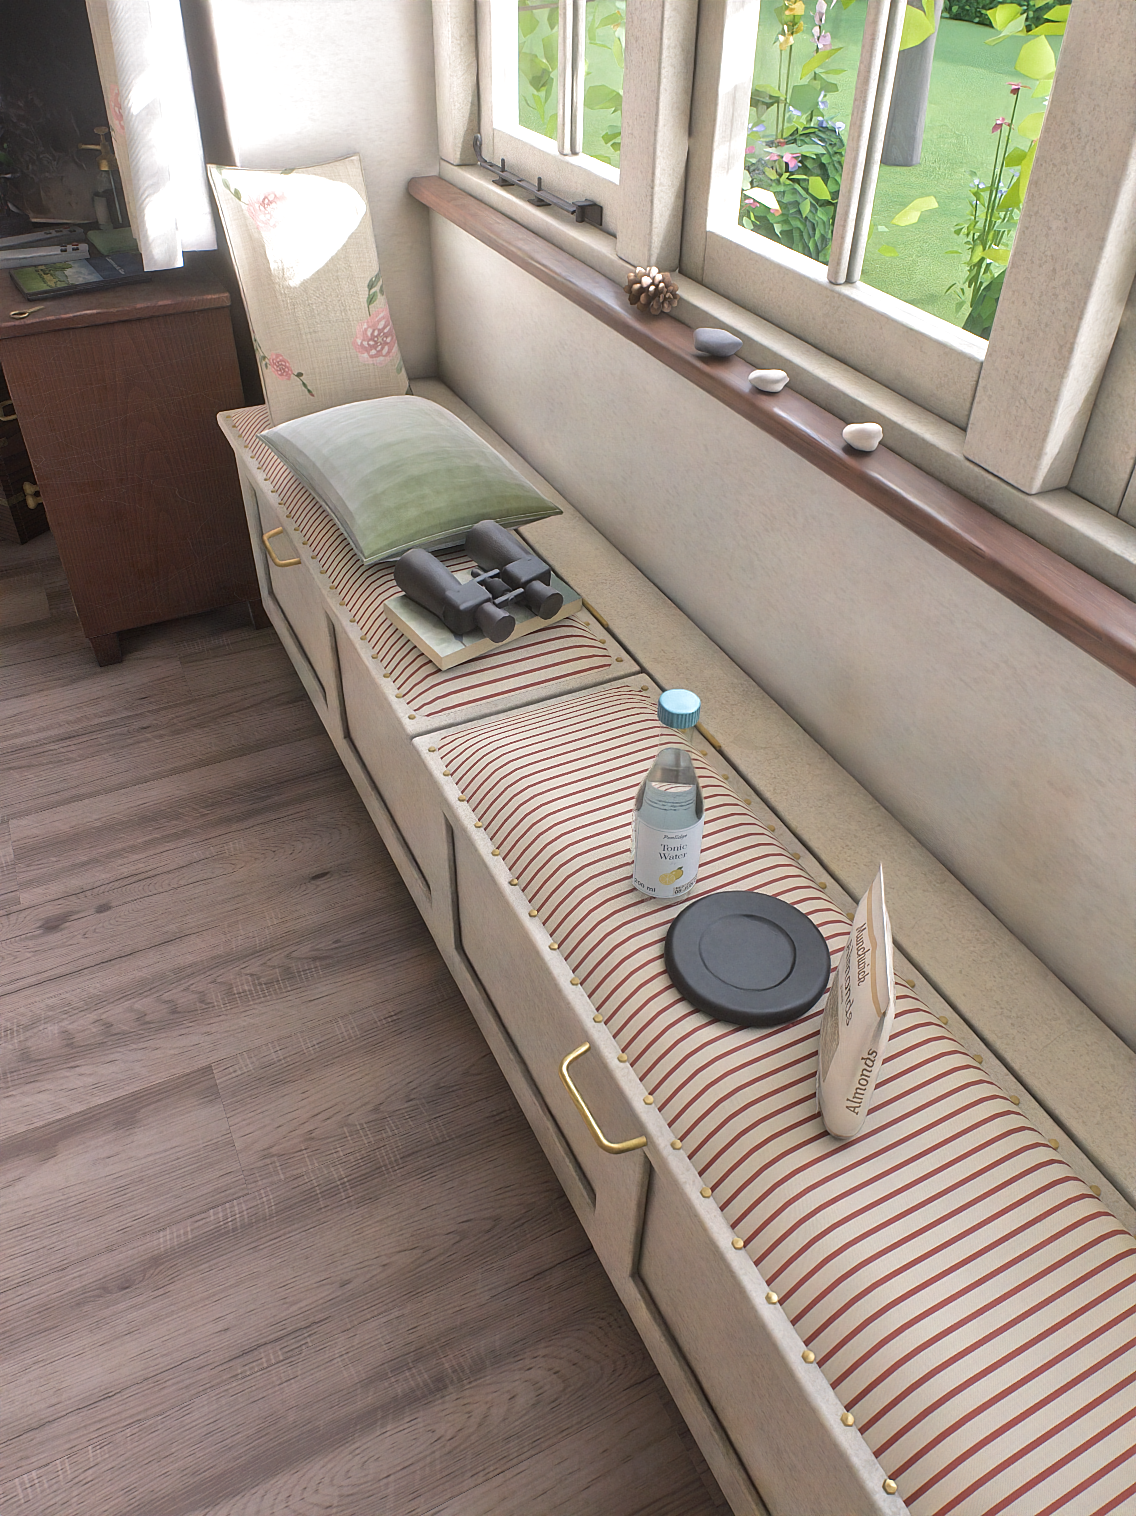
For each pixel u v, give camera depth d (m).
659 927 0.888
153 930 1.518
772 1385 0.786
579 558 1.412
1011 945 0.930
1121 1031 0.862
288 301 1.553
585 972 0.889
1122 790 0.796
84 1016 1.405
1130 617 0.742
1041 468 0.812
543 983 1.039
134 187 1.446
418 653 1.195
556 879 0.944
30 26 1.977
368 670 1.222
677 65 1.101
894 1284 0.668
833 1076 0.718
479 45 1.541
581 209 1.367
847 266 1.024
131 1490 0.997
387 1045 1.384
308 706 1.914
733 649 1.246
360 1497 0.999
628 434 1.329
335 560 1.363
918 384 0.960
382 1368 1.088
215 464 1.855
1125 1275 0.674
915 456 0.924
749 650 1.215
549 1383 1.081
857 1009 0.675
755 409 1.019
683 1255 0.887
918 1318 0.652
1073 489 0.841
